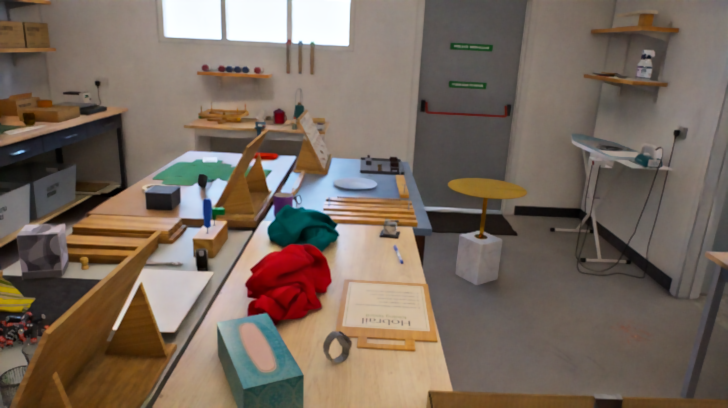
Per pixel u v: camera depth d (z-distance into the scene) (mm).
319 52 4799
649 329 3169
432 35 4866
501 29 4855
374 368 1125
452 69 4959
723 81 3213
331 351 1179
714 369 2784
